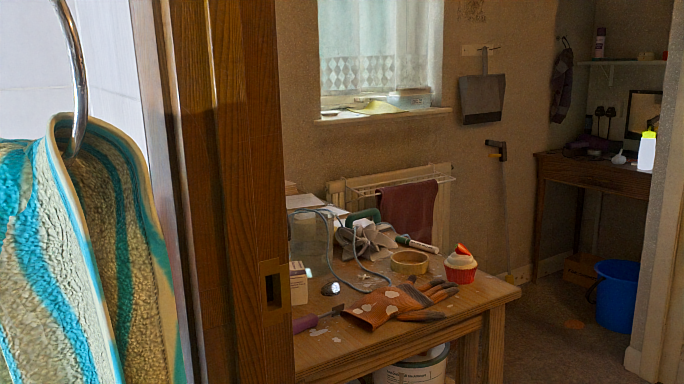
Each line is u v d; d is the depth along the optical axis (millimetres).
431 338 956
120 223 405
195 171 503
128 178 405
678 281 1851
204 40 483
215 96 488
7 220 364
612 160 2354
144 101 535
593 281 2749
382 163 2200
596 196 2897
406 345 925
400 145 2231
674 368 1911
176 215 533
